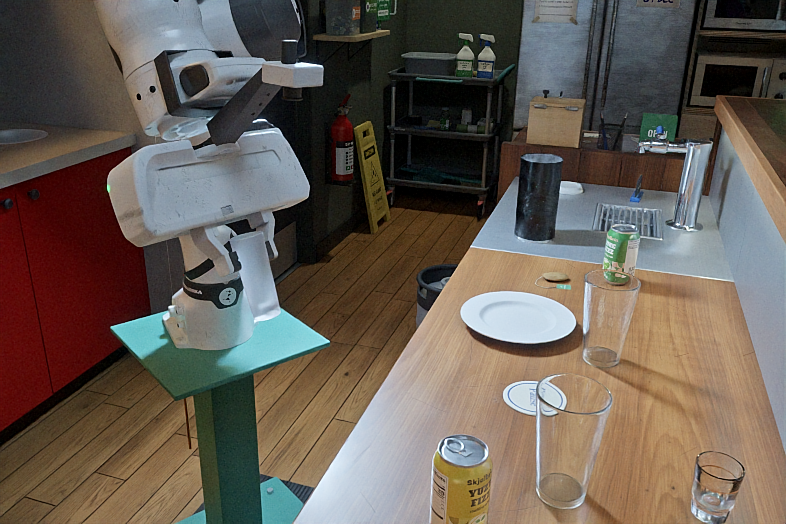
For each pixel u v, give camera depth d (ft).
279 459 7.171
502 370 3.801
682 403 3.537
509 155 7.461
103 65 7.952
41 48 8.139
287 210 11.319
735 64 11.623
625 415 3.431
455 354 3.952
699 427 3.350
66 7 7.837
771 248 4.005
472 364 3.854
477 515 2.516
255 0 2.242
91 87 8.110
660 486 2.956
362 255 12.388
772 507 2.850
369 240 13.092
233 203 2.083
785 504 2.868
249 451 5.180
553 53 12.135
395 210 14.777
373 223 13.349
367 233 13.441
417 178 14.761
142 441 7.404
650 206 6.583
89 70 8.036
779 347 3.533
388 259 12.237
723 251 5.527
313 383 8.506
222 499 5.158
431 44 14.995
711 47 13.300
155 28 1.995
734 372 3.825
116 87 8.001
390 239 13.158
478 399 3.537
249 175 2.163
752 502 2.875
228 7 2.253
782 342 3.491
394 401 3.507
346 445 3.174
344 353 9.189
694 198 5.883
